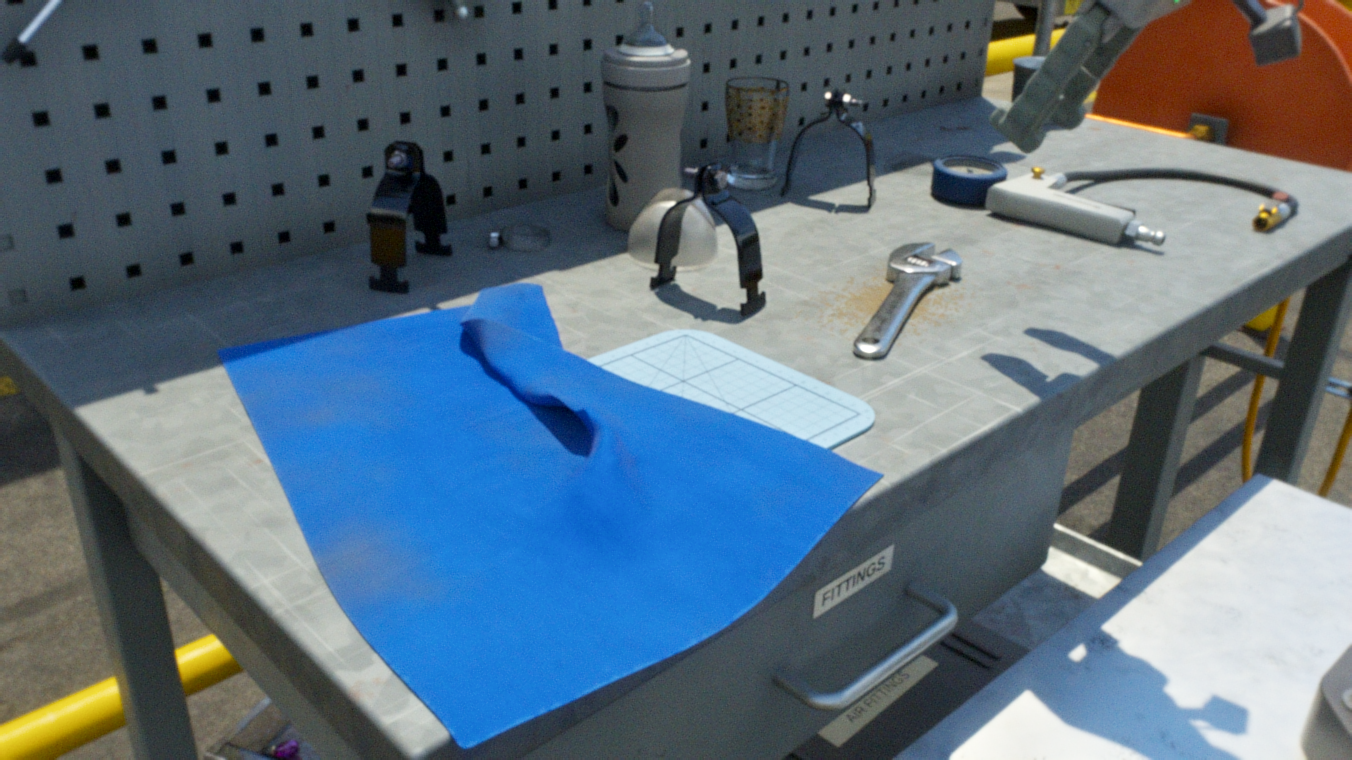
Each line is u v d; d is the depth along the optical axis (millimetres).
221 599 554
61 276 781
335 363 729
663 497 591
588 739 525
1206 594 836
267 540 555
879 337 770
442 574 531
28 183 747
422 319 795
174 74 787
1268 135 1388
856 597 657
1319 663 770
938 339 791
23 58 738
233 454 627
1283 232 1022
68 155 758
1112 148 1271
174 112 796
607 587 526
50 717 1023
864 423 672
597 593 522
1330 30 1416
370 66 885
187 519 570
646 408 679
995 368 752
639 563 543
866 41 1294
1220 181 1152
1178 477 2322
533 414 668
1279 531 913
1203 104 1436
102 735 1051
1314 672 761
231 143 831
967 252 952
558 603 514
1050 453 779
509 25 960
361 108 892
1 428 2373
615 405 676
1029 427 712
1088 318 832
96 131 765
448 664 476
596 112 1057
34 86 730
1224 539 901
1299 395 1254
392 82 903
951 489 667
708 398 695
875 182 1128
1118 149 1268
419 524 569
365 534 560
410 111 923
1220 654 776
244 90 824
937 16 1370
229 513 575
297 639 492
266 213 868
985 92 5558
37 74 729
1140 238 967
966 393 718
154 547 795
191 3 779
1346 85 1313
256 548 549
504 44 963
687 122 1142
